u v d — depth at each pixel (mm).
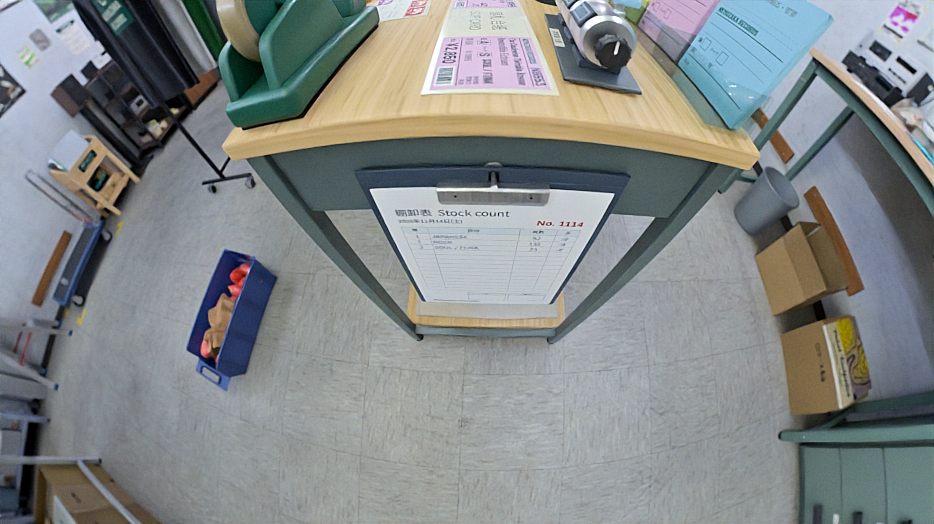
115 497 389
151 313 917
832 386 452
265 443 698
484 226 287
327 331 899
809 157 759
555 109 164
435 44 221
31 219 619
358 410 776
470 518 610
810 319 772
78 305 878
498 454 708
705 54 170
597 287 483
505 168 217
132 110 1257
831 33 459
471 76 183
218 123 1679
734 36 134
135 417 655
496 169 217
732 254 967
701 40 171
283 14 129
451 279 408
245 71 151
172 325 892
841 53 451
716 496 533
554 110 164
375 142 204
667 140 163
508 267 366
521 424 749
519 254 335
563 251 324
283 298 958
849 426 413
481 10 271
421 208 264
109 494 361
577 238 298
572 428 731
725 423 657
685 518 520
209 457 639
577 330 876
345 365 845
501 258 345
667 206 249
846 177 593
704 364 773
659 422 704
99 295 964
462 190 230
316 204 275
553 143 199
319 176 237
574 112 163
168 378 772
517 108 165
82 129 954
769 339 770
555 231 288
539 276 388
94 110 1022
